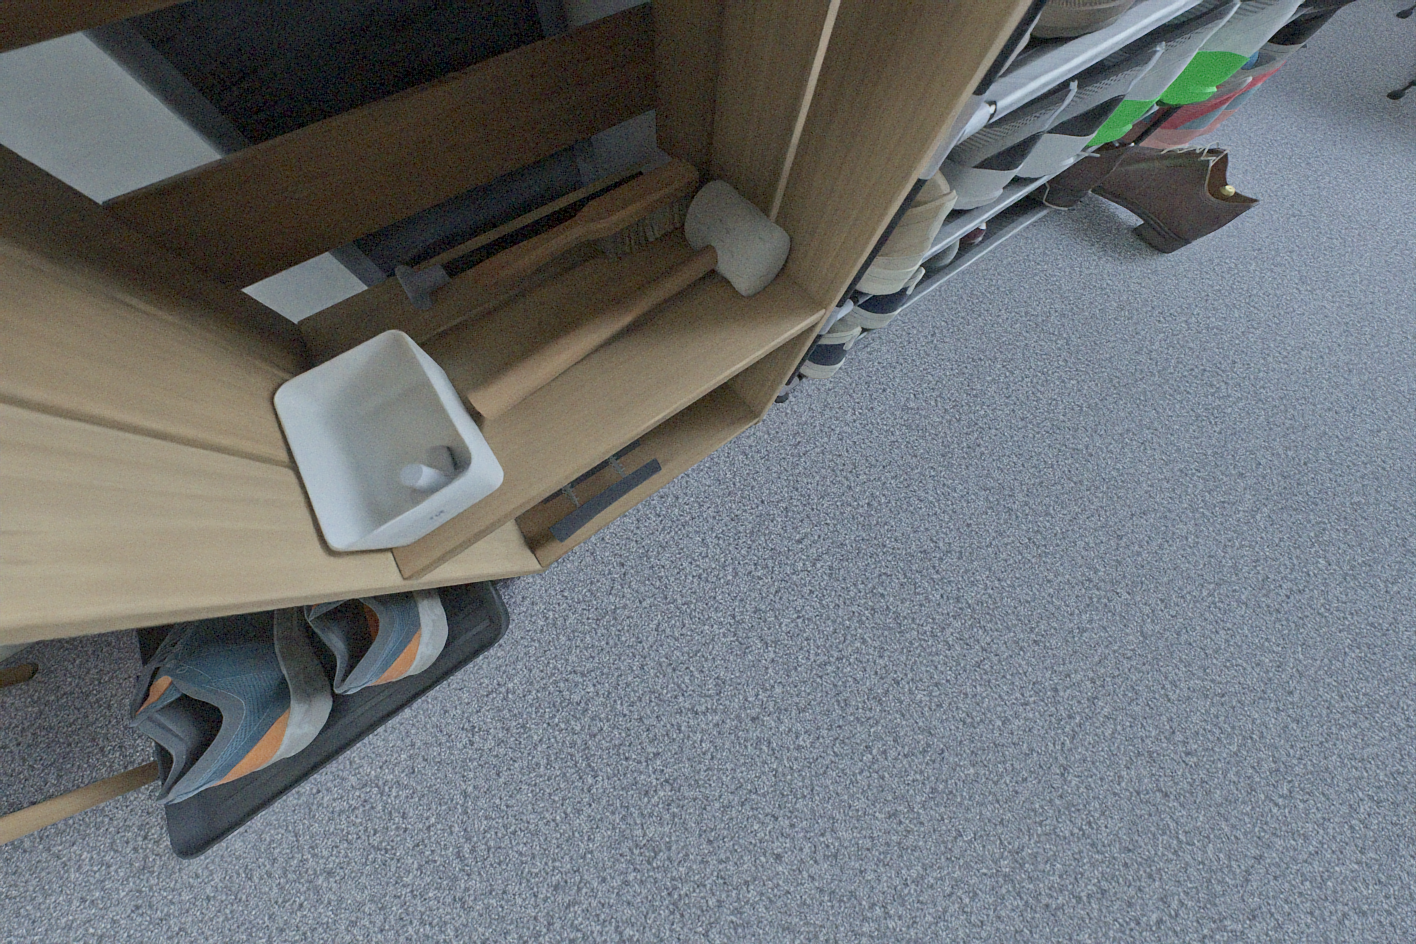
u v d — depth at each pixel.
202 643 0.340
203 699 0.318
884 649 0.423
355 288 0.344
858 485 0.492
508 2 0.237
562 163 0.333
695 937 0.340
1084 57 0.223
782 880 0.354
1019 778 0.379
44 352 0.124
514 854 0.363
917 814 0.370
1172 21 0.408
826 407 0.534
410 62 0.234
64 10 0.140
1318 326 0.575
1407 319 0.577
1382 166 0.704
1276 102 0.779
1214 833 0.362
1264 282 0.607
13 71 0.178
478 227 0.337
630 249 0.293
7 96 0.182
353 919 0.348
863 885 0.352
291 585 0.151
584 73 0.255
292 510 0.173
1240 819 0.366
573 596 0.447
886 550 0.462
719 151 0.274
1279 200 0.675
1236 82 0.585
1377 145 0.726
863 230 0.215
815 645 0.425
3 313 0.121
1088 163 0.574
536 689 0.413
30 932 0.347
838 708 0.403
